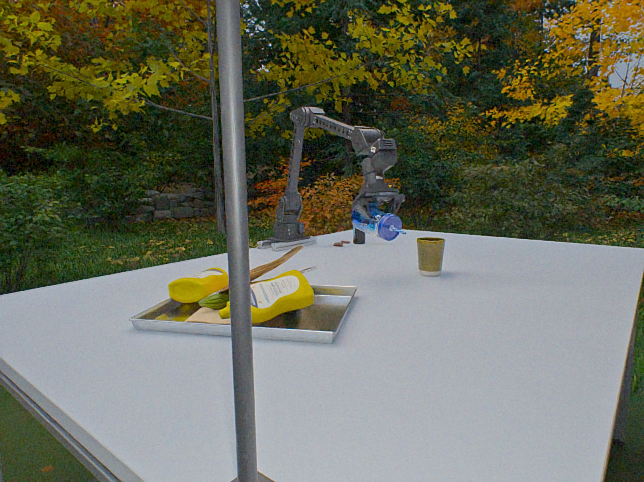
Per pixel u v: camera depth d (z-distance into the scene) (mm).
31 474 1621
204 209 11823
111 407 558
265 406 556
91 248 6742
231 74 321
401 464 442
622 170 8493
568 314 903
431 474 427
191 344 764
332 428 506
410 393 585
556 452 459
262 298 844
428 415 531
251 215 11692
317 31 11915
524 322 858
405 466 439
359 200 1175
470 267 1366
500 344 749
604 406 548
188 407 556
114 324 874
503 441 478
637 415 1966
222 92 325
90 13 9183
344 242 1903
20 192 3679
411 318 889
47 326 867
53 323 885
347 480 420
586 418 521
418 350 727
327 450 466
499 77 12691
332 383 615
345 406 554
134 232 8391
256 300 838
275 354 717
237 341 353
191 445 477
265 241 1762
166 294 1092
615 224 8751
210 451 467
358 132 1178
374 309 951
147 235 7927
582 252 1600
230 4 314
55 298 1068
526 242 1845
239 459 370
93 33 11156
